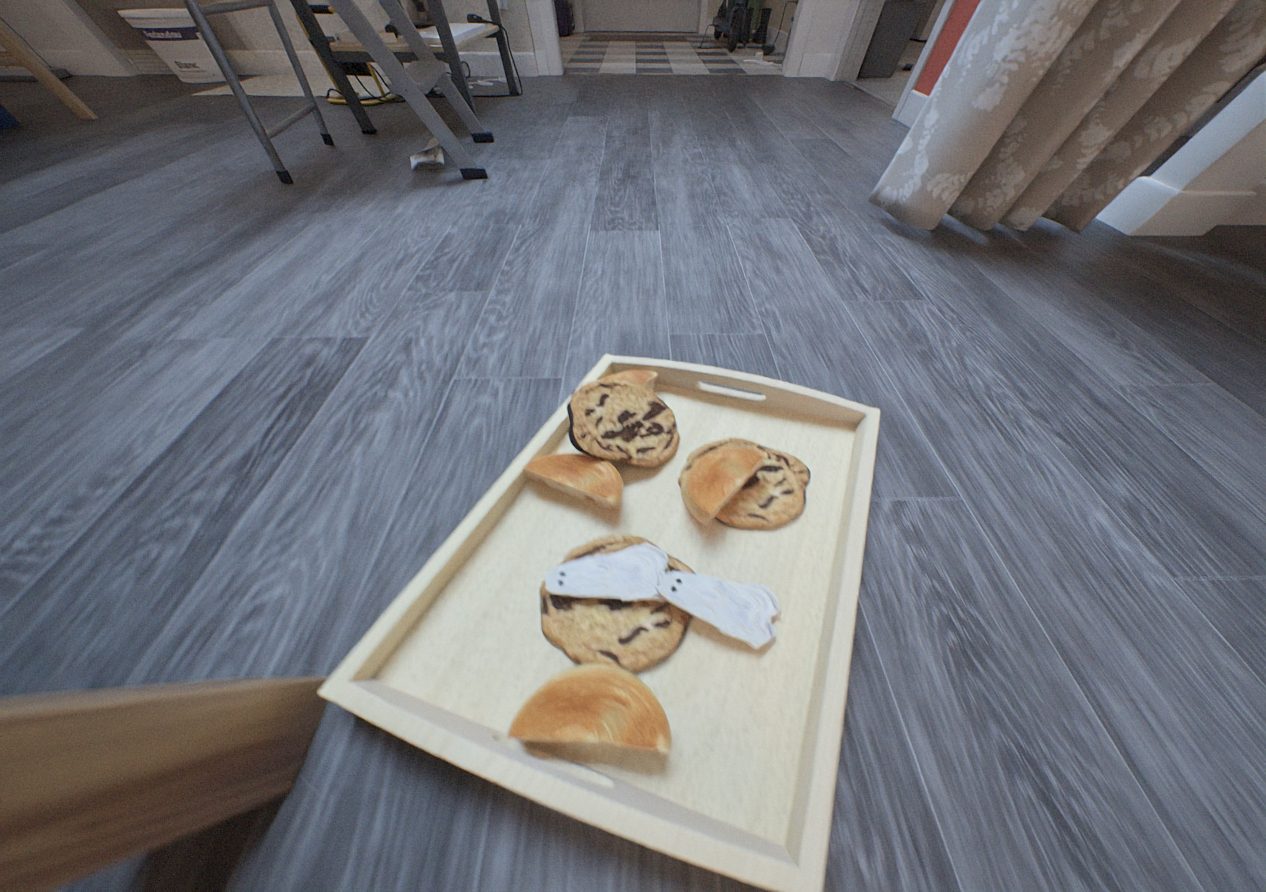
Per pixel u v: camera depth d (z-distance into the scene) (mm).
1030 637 352
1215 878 259
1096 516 430
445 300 696
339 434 497
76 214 918
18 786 160
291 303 686
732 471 393
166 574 382
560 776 250
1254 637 353
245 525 416
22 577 379
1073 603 371
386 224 896
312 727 301
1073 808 280
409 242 839
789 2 2423
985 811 279
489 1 1522
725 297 709
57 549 397
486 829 271
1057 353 612
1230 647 348
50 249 807
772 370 582
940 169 752
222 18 1883
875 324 659
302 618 357
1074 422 519
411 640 334
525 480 433
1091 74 619
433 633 338
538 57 2048
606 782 271
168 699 211
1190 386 566
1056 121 672
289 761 281
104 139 1302
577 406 415
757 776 280
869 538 412
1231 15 594
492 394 545
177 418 512
